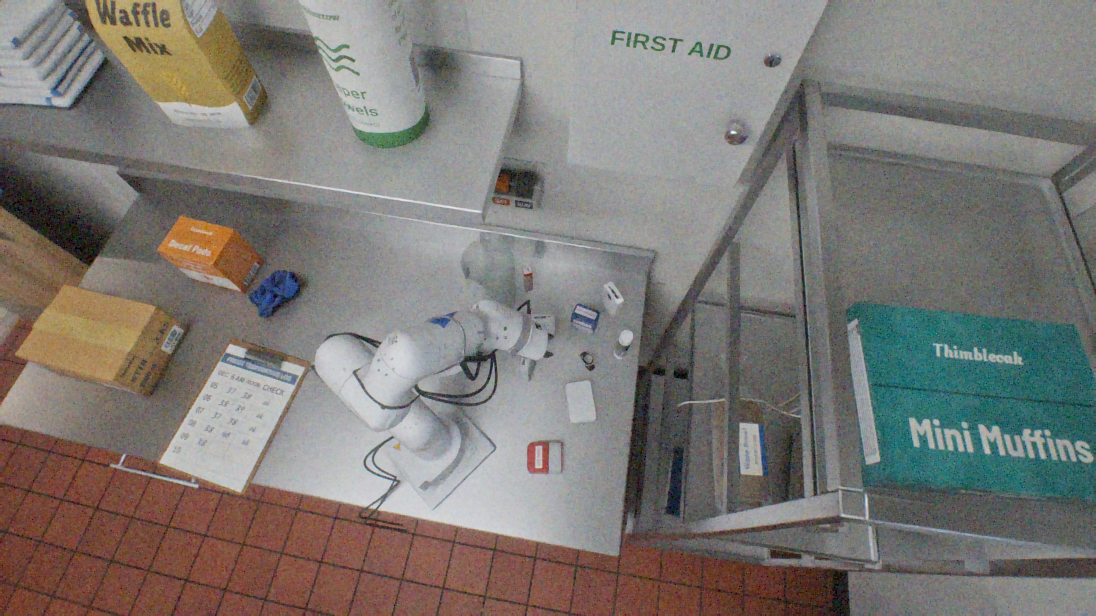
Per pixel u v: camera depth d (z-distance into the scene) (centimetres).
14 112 86.4
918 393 60.7
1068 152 86.4
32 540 182.0
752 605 179.5
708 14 64.4
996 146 88.2
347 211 138.9
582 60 73.6
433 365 75.4
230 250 127.3
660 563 185.7
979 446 57.7
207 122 84.3
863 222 80.0
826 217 64.9
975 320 65.6
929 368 62.3
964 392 60.8
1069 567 69.6
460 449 111.1
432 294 137.6
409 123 81.2
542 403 124.2
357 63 69.0
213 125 85.0
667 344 168.1
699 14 64.6
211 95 79.0
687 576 183.7
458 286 138.9
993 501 60.3
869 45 76.7
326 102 88.9
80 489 191.5
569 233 135.5
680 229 125.7
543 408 123.6
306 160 82.5
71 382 123.0
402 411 76.1
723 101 75.6
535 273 141.4
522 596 179.6
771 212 114.3
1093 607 92.5
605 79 75.8
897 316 65.6
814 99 75.2
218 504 191.0
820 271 61.4
